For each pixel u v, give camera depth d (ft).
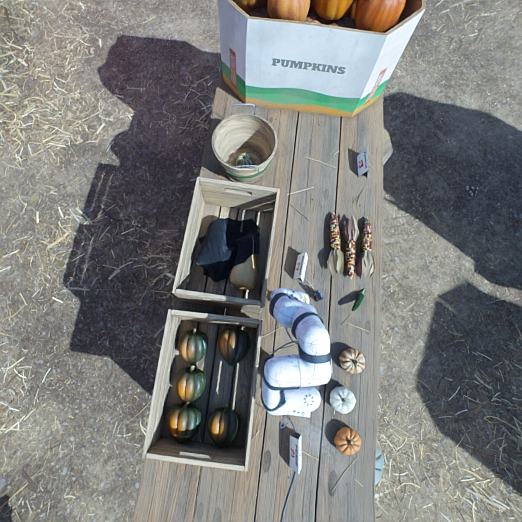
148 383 6.808
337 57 4.202
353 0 3.923
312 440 3.910
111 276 7.425
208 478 3.774
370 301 4.402
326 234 4.668
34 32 9.458
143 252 7.615
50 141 8.438
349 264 4.425
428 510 6.246
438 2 10.021
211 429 3.602
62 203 7.938
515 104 8.988
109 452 6.415
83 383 6.781
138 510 3.673
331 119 5.228
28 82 8.975
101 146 8.408
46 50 9.304
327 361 2.697
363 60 4.187
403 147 8.539
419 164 8.402
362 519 3.683
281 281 4.461
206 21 9.717
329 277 4.488
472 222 7.963
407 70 9.303
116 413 6.628
